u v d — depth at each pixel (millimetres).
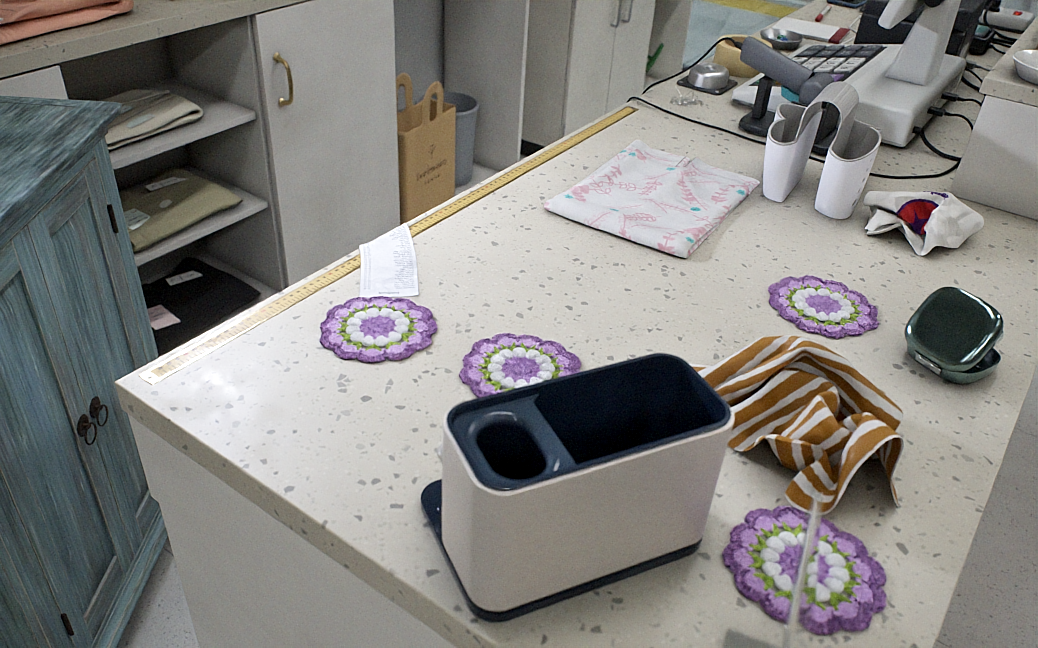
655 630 620
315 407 799
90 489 1411
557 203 1125
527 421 608
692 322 943
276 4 1956
